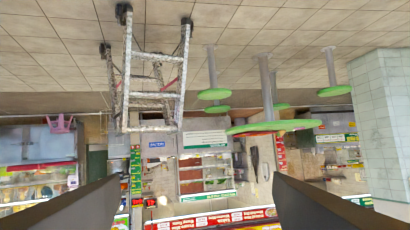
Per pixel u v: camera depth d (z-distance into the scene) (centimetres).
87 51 235.3
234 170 749.0
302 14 202.8
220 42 236.4
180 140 533.5
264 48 258.2
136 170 482.3
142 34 211.5
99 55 244.9
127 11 167.2
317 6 194.2
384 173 284.4
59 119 472.8
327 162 844.7
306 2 187.6
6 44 215.4
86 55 243.3
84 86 331.4
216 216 518.4
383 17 221.6
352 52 292.5
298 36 239.3
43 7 171.2
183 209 846.2
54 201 7.2
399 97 282.3
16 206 487.2
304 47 265.4
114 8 175.7
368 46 280.1
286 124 228.4
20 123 532.5
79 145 528.3
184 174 875.9
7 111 429.2
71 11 176.6
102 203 8.5
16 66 258.5
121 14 169.9
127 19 167.8
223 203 879.0
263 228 512.0
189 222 504.8
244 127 233.0
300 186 8.2
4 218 6.2
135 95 180.6
